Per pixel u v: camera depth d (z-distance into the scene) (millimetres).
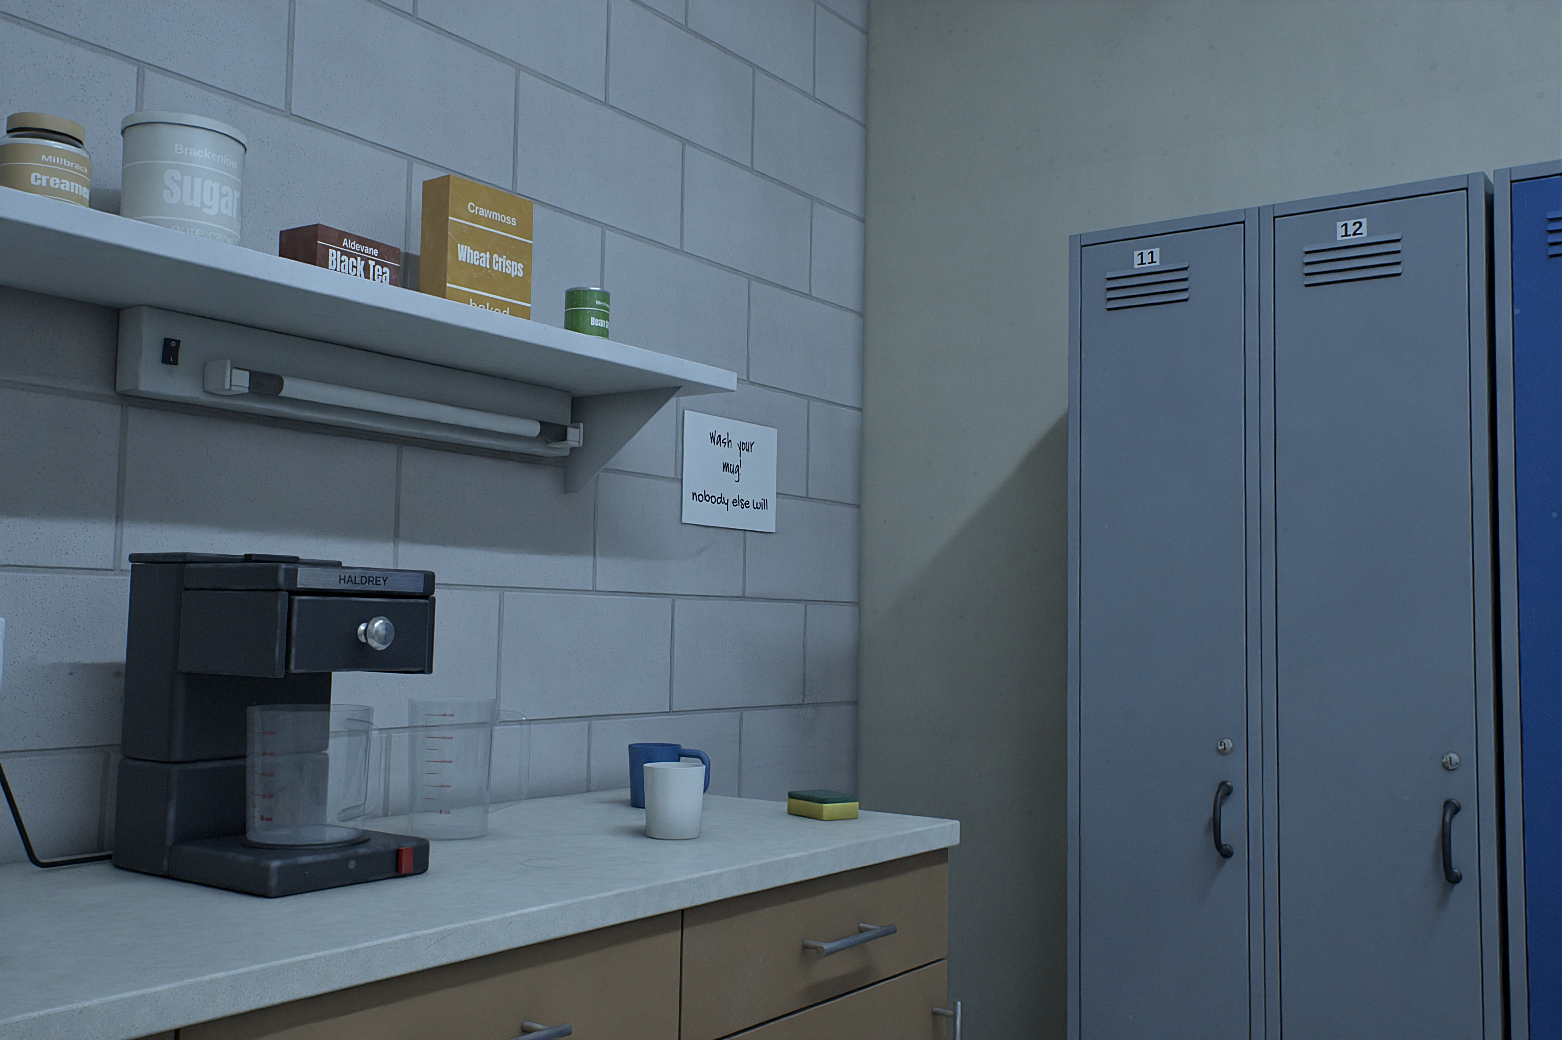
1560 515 1883
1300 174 2558
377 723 2005
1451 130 2420
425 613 1570
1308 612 2056
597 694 2367
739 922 1673
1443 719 1945
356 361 1929
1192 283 2188
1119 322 2251
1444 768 1941
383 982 1260
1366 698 2003
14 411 1615
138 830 1537
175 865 1495
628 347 2030
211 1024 1126
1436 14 2447
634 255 2473
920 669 2927
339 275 1634
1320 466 2060
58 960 1149
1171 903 2139
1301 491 2073
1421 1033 1935
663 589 2510
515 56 2257
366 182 2016
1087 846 2220
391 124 2055
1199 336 2175
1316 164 2543
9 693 1602
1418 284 2003
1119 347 2248
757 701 2723
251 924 1291
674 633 2531
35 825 1621
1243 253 2148
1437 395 1978
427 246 1954
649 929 1545
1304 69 2568
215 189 1609
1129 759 2192
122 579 1711
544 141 2304
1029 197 2861
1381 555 2005
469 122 2175
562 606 2306
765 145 2795
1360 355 2040
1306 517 2066
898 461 2992
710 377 2180
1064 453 2779
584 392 2268
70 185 1486
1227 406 2143
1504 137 2373
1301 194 2554
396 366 1984
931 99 3008
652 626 2483
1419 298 2000
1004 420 2858
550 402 2224
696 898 1582
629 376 2114
